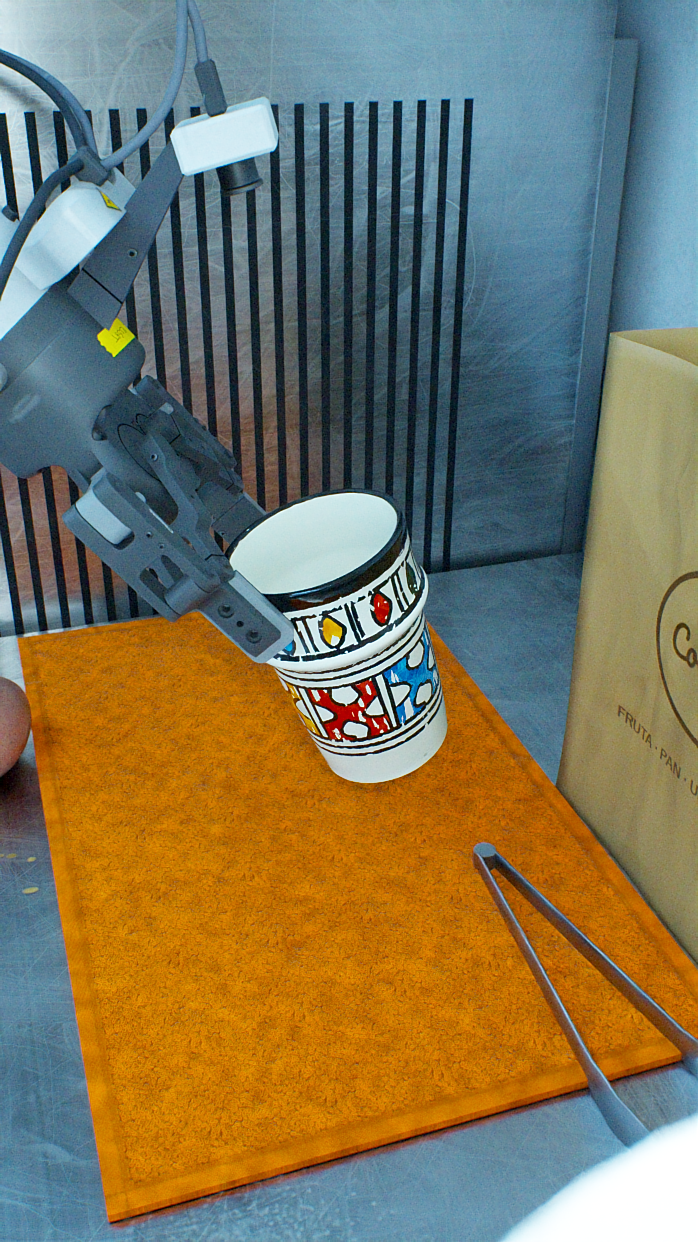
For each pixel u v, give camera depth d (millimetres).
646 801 586
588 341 917
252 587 484
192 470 517
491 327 831
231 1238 433
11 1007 527
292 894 585
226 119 422
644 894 591
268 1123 470
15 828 635
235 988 531
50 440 455
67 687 748
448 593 871
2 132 677
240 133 424
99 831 626
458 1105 478
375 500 535
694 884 552
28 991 535
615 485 560
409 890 587
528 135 774
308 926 565
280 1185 452
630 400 537
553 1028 512
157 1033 509
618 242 913
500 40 740
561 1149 466
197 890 587
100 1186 451
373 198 762
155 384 546
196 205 730
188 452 518
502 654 795
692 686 531
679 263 840
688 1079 495
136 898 582
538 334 845
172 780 665
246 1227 437
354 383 818
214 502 553
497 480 891
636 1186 91
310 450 832
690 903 555
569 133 782
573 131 782
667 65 819
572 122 779
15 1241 432
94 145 449
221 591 470
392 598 503
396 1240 433
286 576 562
